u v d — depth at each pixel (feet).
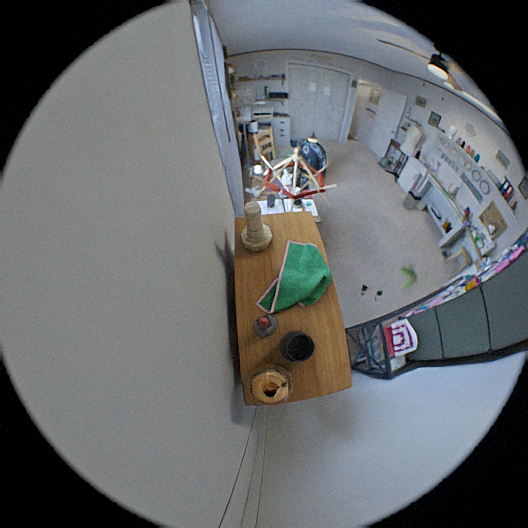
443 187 4.307
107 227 0.279
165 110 0.464
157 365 0.388
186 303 0.718
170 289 0.594
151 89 0.289
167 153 0.580
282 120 7.805
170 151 0.607
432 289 4.566
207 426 0.505
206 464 0.307
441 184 4.403
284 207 4.423
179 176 0.739
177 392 0.430
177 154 0.690
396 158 8.183
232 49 2.803
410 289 4.738
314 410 1.988
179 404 0.406
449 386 0.647
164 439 0.232
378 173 8.353
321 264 1.517
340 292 4.972
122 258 0.339
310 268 1.502
